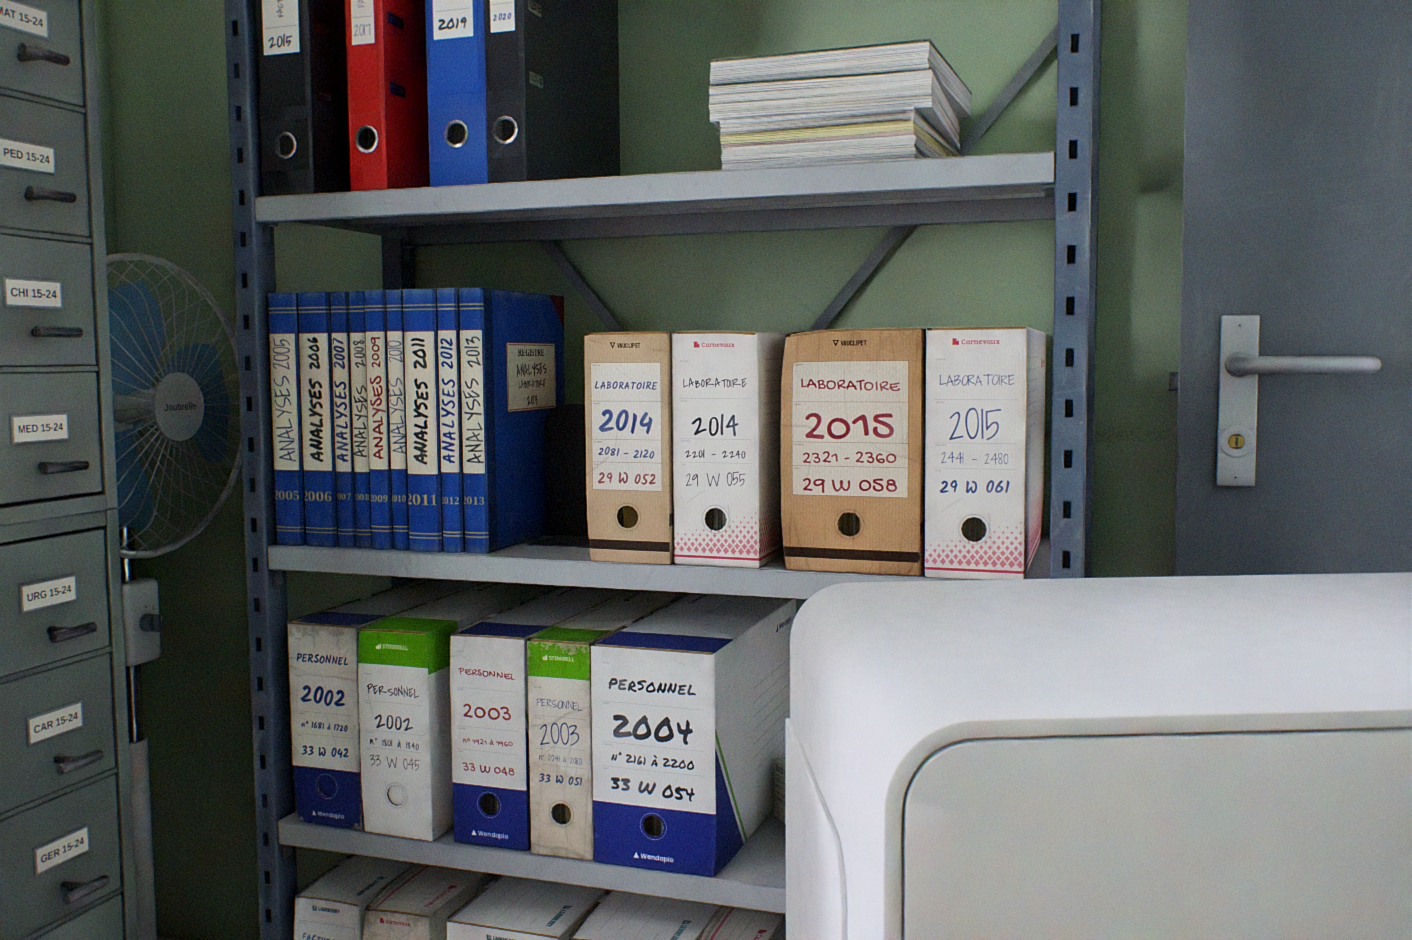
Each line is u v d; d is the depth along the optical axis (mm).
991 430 1248
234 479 1926
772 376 1379
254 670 1557
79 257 1407
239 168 1504
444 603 1650
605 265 1763
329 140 1513
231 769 2043
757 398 1329
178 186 1984
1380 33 1310
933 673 687
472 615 1574
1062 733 602
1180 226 1521
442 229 1805
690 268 1724
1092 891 608
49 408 1372
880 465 1291
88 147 1417
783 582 1331
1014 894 606
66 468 1348
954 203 1573
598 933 1459
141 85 1990
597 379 1379
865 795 647
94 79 1422
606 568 1395
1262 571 1394
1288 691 645
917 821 600
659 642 1410
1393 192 1318
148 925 1823
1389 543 1345
